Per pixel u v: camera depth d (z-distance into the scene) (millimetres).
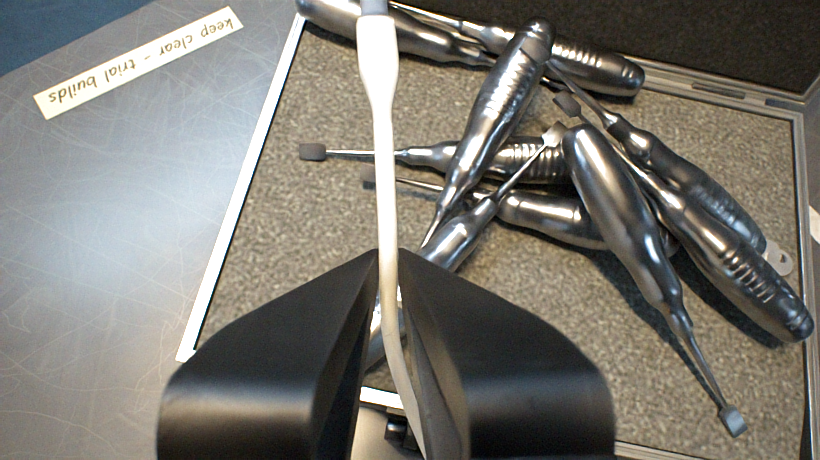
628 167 312
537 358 78
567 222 315
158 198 385
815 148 444
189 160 396
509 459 71
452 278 116
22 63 1374
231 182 393
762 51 361
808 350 325
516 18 372
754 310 301
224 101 415
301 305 99
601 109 313
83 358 344
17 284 357
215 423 69
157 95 412
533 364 76
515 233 337
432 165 337
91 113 403
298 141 347
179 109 410
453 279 115
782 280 299
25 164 385
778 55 362
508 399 71
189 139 402
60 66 414
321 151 339
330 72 366
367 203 336
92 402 336
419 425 179
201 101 414
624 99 378
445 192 312
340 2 350
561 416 71
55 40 1404
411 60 375
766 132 378
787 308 295
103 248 369
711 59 371
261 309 96
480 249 332
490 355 80
